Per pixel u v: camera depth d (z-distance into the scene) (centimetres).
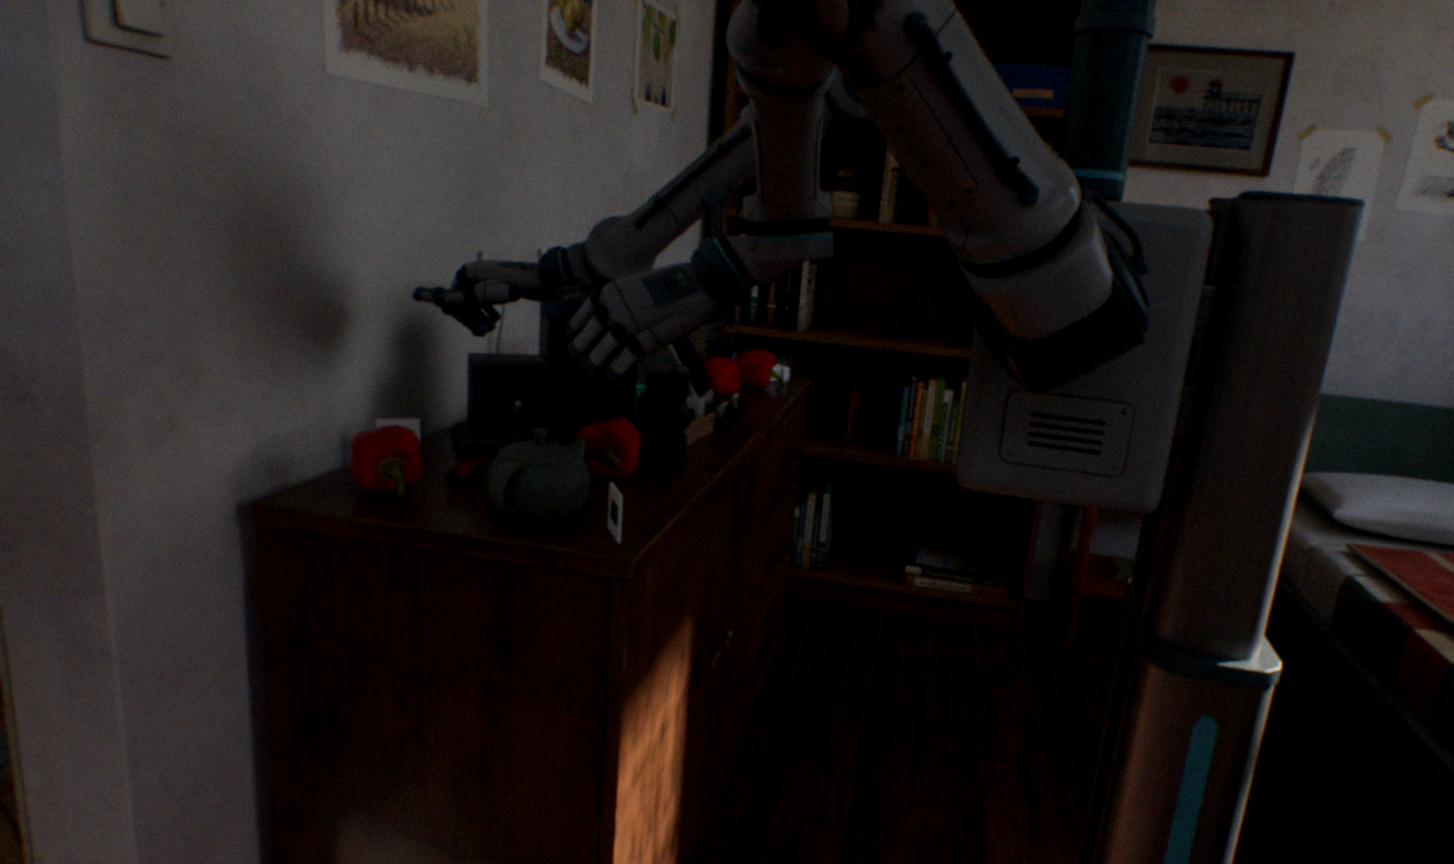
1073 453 76.8
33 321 80.3
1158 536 85.3
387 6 114.5
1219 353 77.8
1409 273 266.9
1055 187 57.9
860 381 298.1
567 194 174.5
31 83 75.2
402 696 101.5
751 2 53.7
